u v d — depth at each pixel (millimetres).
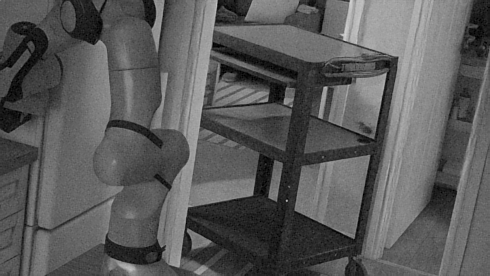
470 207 3163
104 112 3127
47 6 2829
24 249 3037
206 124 4403
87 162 3101
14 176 2872
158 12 3317
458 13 5262
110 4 2199
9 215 2907
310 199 5652
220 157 6143
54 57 2554
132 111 2154
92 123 3069
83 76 2944
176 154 2233
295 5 8225
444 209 5836
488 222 3170
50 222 2984
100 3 2188
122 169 2114
